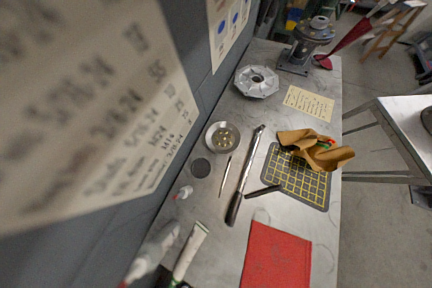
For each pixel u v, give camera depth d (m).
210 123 0.429
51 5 0.067
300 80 0.501
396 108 0.382
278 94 0.473
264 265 0.261
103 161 0.136
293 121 0.420
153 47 0.141
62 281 0.139
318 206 0.307
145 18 0.120
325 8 0.683
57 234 0.117
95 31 0.089
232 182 0.344
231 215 0.286
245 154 0.377
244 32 0.506
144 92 0.153
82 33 0.083
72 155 0.105
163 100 0.193
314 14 0.794
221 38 0.309
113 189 0.164
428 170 0.300
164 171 0.292
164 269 0.879
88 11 0.082
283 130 0.406
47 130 0.085
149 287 0.662
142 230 0.303
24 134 0.075
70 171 0.108
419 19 1.678
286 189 0.328
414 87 1.519
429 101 0.389
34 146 0.082
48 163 0.092
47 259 0.115
